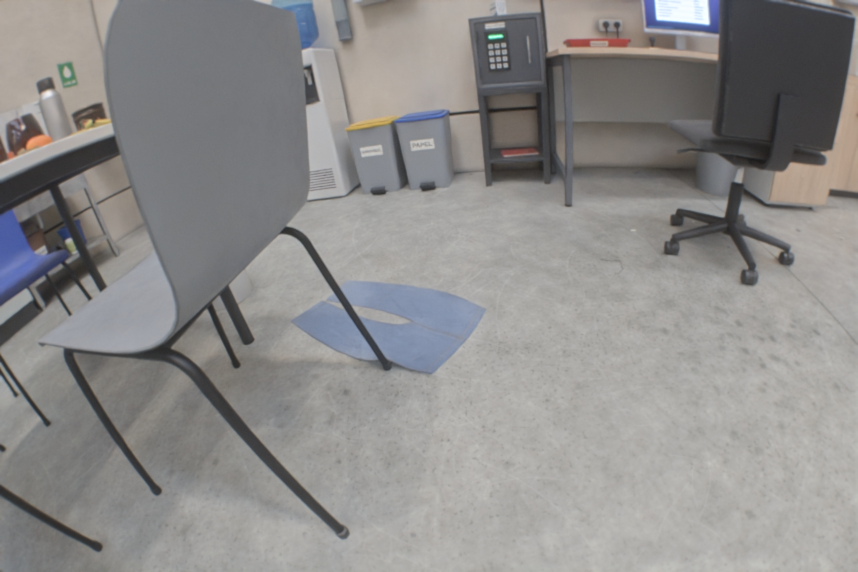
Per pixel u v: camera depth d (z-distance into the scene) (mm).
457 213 1793
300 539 575
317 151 2205
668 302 964
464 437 726
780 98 629
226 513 627
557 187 1943
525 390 803
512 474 634
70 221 1001
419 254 1467
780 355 692
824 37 475
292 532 588
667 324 888
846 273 869
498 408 775
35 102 1758
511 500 590
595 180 1982
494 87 1773
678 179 1870
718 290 961
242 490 673
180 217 327
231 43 341
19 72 1616
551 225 1523
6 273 964
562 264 1238
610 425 677
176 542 567
